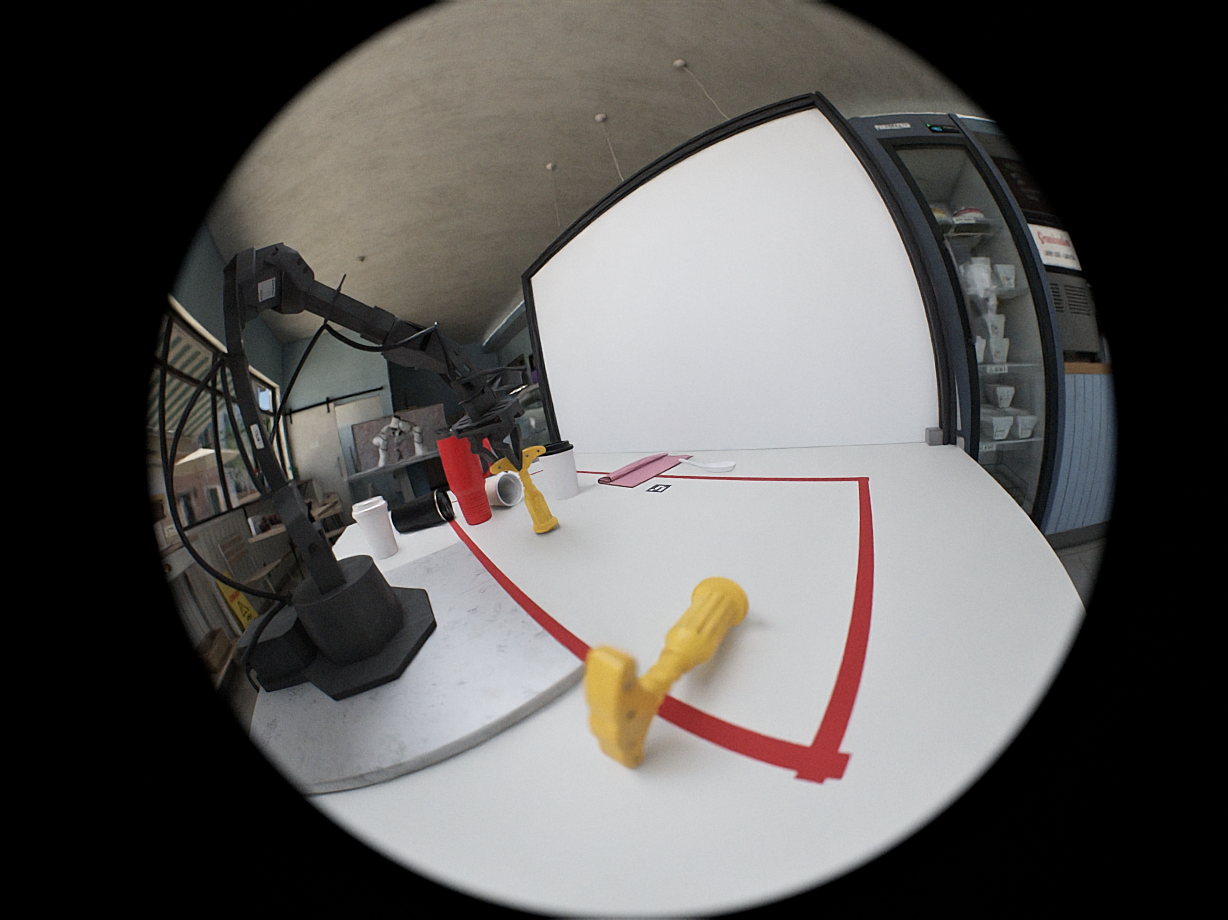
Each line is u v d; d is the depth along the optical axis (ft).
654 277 2.623
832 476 1.377
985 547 0.343
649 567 1.016
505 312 16.715
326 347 8.283
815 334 1.784
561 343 3.956
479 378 1.192
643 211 2.423
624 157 5.669
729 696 0.404
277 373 5.592
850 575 0.628
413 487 12.604
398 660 0.443
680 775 0.236
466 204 5.903
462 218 6.519
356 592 0.480
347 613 0.414
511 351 20.501
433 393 18.415
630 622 0.728
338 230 3.510
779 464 1.841
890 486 1.015
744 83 2.294
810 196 1.346
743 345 2.234
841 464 1.502
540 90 2.423
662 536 1.247
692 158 1.815
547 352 4.264
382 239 5.317
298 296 0.377
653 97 3.164
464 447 1.736
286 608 0.327
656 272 2.588
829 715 0.258
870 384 1.579
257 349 3.481
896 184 1.065
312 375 7.784
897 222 0.916
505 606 0.797
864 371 1.589
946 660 0.185
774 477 1.628
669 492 1.818
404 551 1.417
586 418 3.971
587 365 3.677
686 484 1.902
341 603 0.411
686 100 3.246
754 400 2.305
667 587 0.869
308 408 7.661
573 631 0.716
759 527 1.107
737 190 1.722
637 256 2.674
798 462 1.773
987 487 0.548
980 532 0.407
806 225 1.492
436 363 1.020
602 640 0.665
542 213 7.888
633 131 4.507
